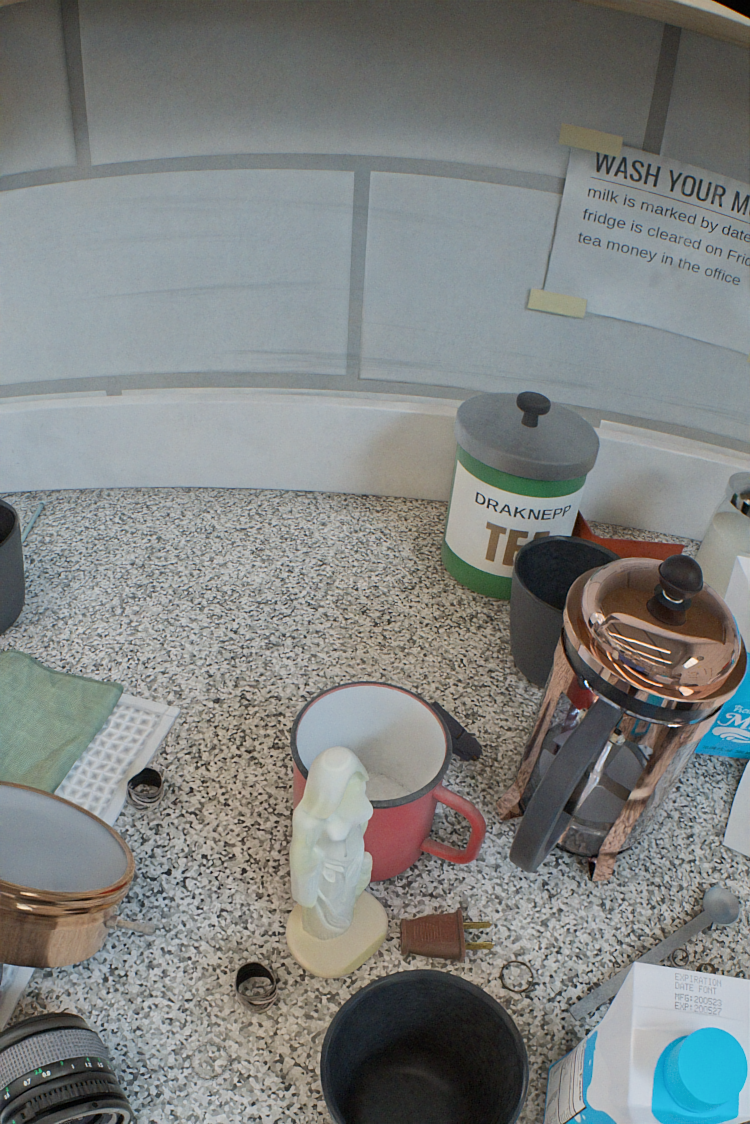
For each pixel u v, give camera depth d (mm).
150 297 532
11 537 517
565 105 361
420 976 361
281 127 402
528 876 485
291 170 434
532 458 489
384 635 582
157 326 555
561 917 471
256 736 534
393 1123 404
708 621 349
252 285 522
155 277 516
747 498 496
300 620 589
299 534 642
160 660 568
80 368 589
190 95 378
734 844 496
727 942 463
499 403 527
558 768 363
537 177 418
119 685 542
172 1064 425
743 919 471
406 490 664
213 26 327
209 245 491
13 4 293
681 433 592
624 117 359
